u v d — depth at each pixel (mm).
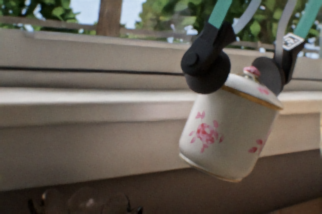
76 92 446
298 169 681
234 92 385
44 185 403
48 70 473
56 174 409
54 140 402
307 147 664
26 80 451
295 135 638
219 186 571
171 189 519
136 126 457
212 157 391
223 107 388
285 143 625
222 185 574
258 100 382
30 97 381
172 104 455
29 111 360
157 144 478
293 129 632
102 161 438
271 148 606
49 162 402
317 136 677
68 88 473
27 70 453
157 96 470
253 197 620
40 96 392
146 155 471
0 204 392
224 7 364
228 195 585
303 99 603
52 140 401
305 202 680
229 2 360
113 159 446
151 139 472
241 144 390
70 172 418
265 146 597
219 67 381
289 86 730
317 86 784
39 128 391
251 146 394
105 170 442
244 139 389
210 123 392
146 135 467
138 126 459
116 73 519
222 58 384
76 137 416
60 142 406
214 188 565
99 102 402
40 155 396
